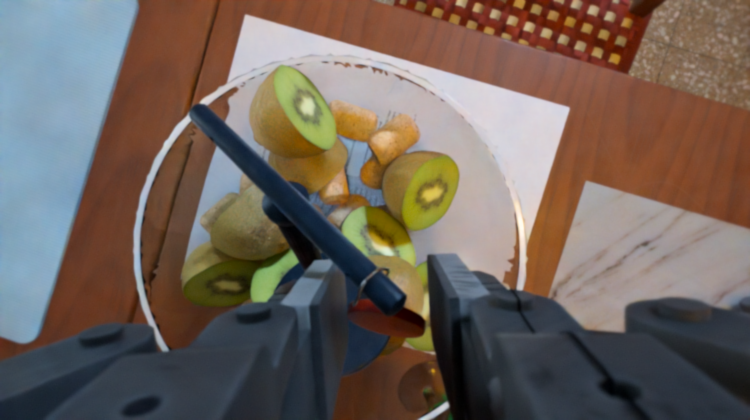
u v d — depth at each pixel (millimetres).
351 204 299
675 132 359
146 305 246
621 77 357
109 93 366
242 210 230
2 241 375
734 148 358
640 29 655
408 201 248
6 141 370
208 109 96
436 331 87
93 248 377
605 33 655
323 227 78
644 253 363
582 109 360
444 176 265
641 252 363
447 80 361
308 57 237
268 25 362
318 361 66
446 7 660
